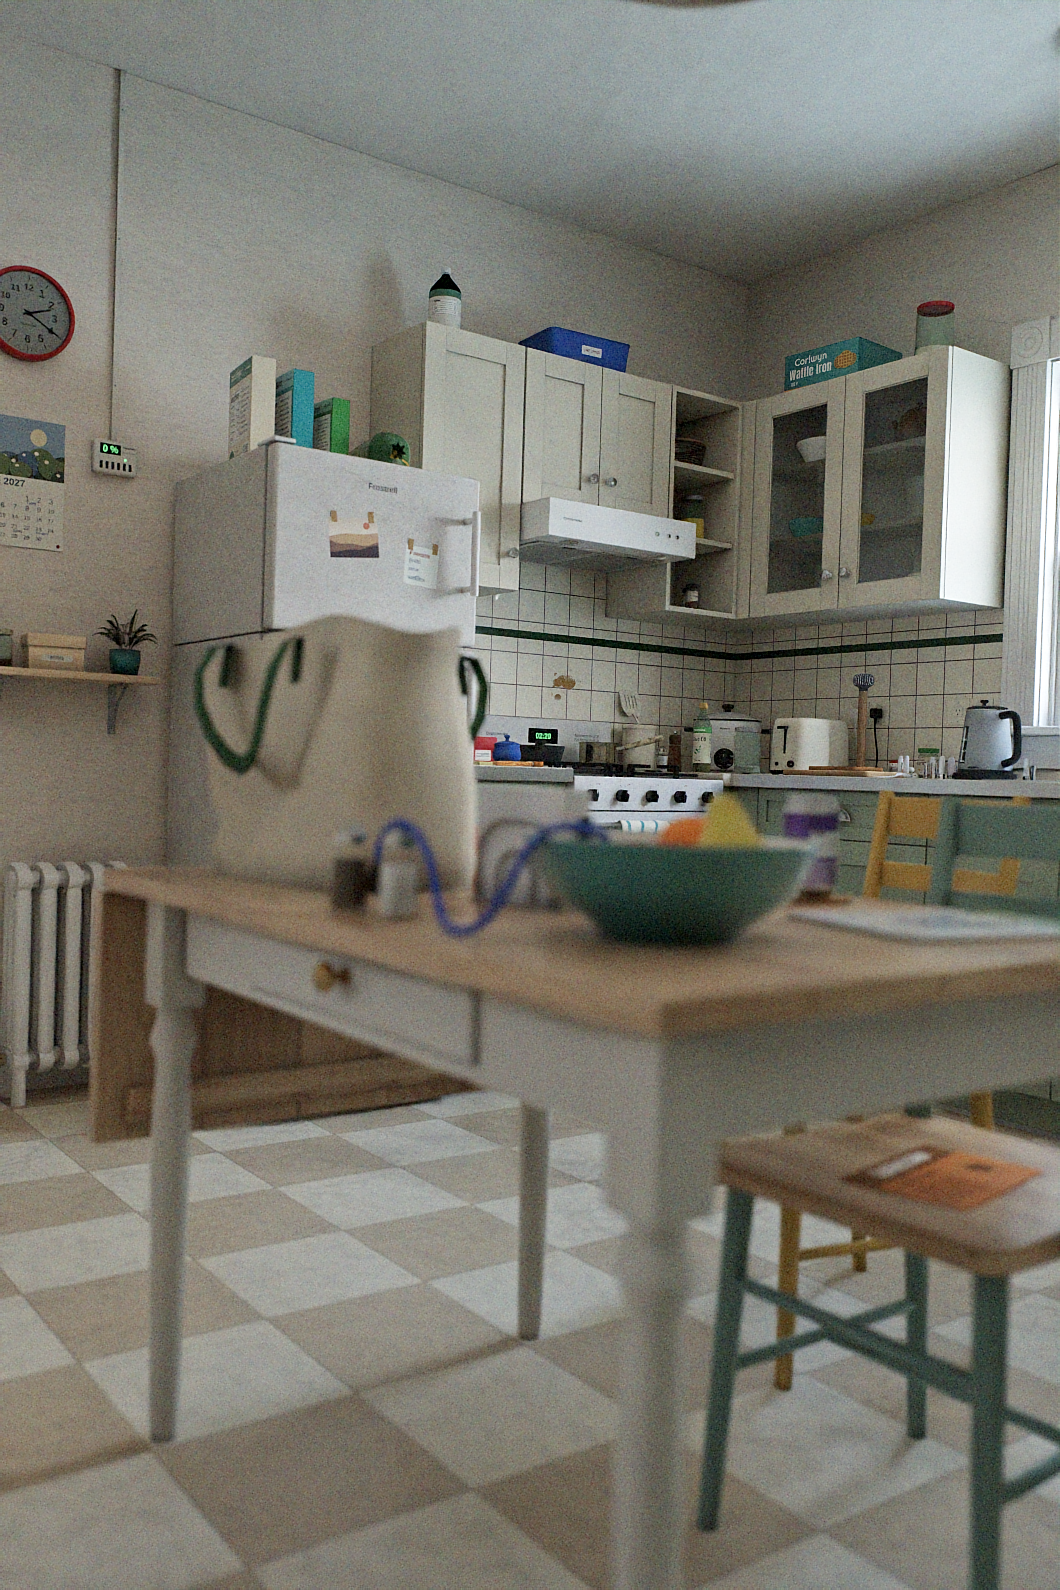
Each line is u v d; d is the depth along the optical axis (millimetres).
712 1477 1569
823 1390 1944
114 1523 1550
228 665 1659
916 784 3630
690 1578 1478
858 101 3668
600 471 4241
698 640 4942
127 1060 1786
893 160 4010
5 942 3455
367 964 1312
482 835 1456
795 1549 1540
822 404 4320
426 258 4210
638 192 4284
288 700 1610
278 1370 1954
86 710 3626
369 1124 3313
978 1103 2082
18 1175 2825
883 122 3781
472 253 4310
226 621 3416
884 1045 1113
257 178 3867
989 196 4187
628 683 4749
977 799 3509
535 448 4088
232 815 1705
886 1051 1115
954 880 2245
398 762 1499
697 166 4089
